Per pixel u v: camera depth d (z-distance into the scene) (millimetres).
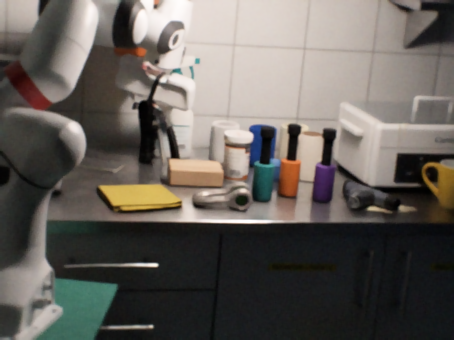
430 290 2389
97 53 2641
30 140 1723
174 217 2173
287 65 2768
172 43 2345
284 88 2785
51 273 1864
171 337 2271
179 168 2389
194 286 2249
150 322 2249
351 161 2593
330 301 2337
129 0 1936
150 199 2244
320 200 2368
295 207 2317
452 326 2431
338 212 2309
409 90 2871
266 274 2281
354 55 2804
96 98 2674
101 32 1932
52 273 1865
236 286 2272
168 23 2320
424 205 2422
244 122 2786
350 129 2545
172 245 2209
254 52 2736
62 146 1719
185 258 2225
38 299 1798
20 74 1786
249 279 2275
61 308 1883
